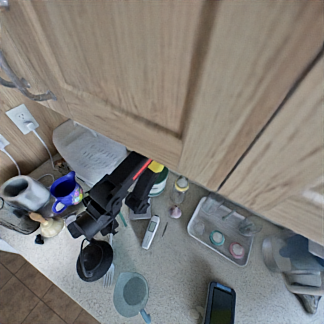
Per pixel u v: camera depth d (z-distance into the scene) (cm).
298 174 16.5
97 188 38.8
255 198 22.2
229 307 52.1
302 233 22.5
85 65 20.7
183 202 76.0
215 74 13.8
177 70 15.7
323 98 11.4
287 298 57.5
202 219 71.3
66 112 32.1
